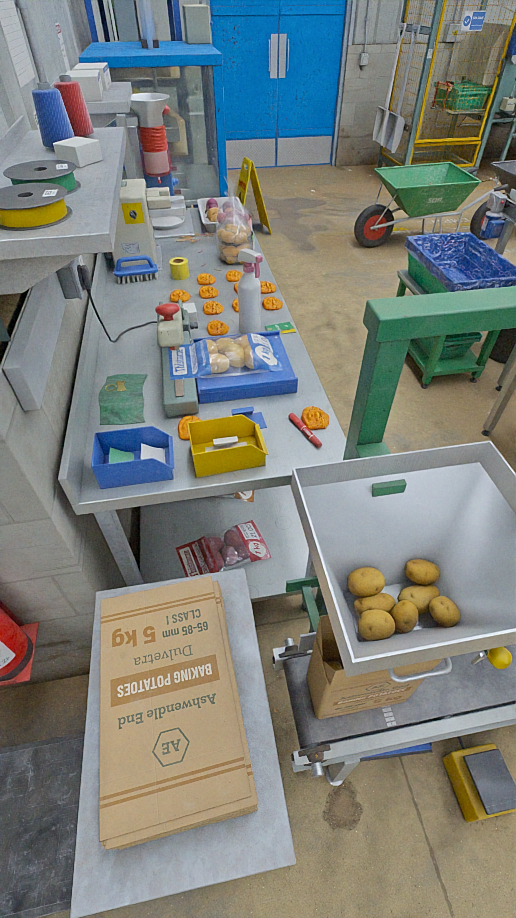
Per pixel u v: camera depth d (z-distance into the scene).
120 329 1.516
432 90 5.526
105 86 1.505
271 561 1.644
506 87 4.754
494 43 4.712
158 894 0.743
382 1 4.907
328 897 1.179
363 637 0.738
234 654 1.009
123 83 1.634
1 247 0.631
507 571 0.700
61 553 1.026
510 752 1.401
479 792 1.218
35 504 0.893
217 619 0.958
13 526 0.929
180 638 0.930
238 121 5.470
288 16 4.875
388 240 4.221
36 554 1.012
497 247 2.571
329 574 0.738
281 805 0.823
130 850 0.781
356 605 0.777
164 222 2.160
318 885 1.195
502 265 2.372
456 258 2.698
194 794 0.751
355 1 4.826
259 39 4.967
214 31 4.856
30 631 1.217
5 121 1.144
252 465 1.071
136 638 0.931
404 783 1.347
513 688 1.142
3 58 1.192
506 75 4.661
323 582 0.593
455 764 1.301
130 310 1.605
